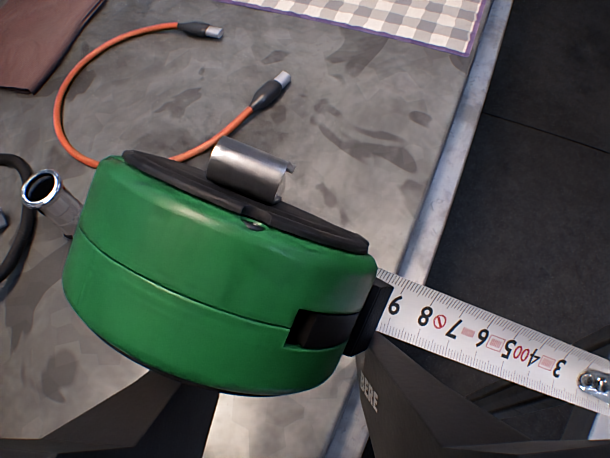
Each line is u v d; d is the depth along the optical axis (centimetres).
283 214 7.5
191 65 39.8
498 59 159.1
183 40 41.5
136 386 8.5
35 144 37.2
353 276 7.6
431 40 38.9
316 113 36.0
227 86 38.1
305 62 38.7
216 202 6.8
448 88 36.2
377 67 37.8
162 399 8.1
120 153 35.8
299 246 6.9
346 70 37.9
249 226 6.6
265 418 25.9
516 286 120.1
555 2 173.1
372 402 10.5
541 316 115.7
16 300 30.5
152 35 42.4
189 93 38.2
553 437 101.8
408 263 34.9
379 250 30.2
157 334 6.6
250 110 35.4
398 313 13.3
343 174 33.1
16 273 31.5
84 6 44.5
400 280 13.0
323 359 8.0
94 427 7.1
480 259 124.5
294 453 24.8
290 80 37.1
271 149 34.7
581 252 122.8
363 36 39.8
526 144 141.0
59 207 28.9
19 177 35.7
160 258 6.6
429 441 7.3
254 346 6.9
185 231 6.5
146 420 7.4
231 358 6.8
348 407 30.5
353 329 9.5
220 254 6.5
